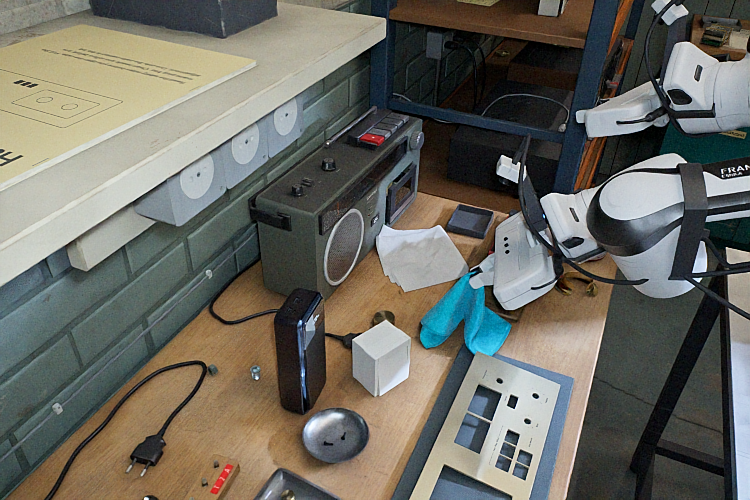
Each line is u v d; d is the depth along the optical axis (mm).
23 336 702
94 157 384
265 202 915
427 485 715
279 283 997
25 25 605
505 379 859
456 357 907
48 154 377
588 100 1142
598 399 1954
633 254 664
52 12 628
